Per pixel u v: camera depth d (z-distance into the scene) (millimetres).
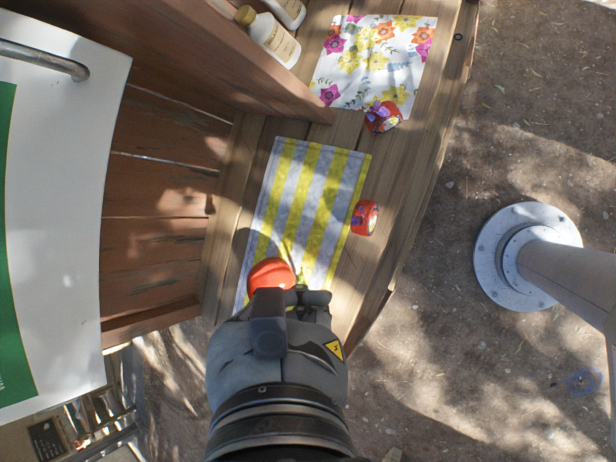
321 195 376
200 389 2028
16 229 127
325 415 78
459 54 550
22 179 122
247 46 186
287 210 407
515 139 872
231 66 219
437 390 1072
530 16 749
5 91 92
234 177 467
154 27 152
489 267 919
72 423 3435
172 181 405
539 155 828
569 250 487
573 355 767
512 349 906
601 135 682
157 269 440
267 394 81
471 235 993
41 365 161
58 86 120
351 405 1304
